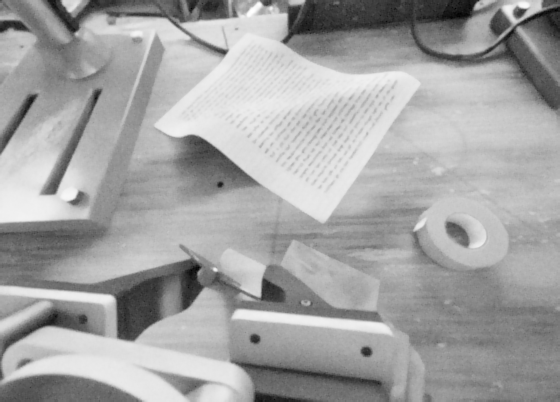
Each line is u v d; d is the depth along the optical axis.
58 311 0.070
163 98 0.345
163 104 0.339
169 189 0.275
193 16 1.730
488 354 0.185
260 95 0.330
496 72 0.315
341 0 0.347
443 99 0.302
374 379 0.060
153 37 0.363
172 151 0.299
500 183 0.246
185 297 0.122
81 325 0.069
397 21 0.373
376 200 0.249
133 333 0.100
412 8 0.329
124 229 0.257
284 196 0.258
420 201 0.244
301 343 0.062
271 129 0.274
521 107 0.287
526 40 0.307
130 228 0.257
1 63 0.416
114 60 0.342
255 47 0.365
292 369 0.063
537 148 0.261
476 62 0.327
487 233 0.204
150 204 0.268
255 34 0.398
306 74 0.343
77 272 0.239
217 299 0.218
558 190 0.238
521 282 0.205
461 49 0.341
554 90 0.277
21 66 0.352
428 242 0.211
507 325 0.192
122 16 2.106
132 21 2.078
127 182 0.284
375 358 0.060
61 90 0.320
